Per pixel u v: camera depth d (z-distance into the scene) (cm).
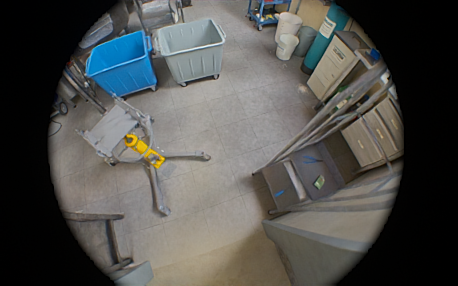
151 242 133.4
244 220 143.6
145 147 130.3
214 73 194.2
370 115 122.7
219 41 168.3
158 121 181.5
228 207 147.8
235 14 276.1
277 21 243.8
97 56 162.8
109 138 91.2
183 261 128.6
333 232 58.1
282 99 198.4
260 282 123.1
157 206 136.3
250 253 132.7
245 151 169.9
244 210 147.1
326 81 176.8
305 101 198.5
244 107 192.0
